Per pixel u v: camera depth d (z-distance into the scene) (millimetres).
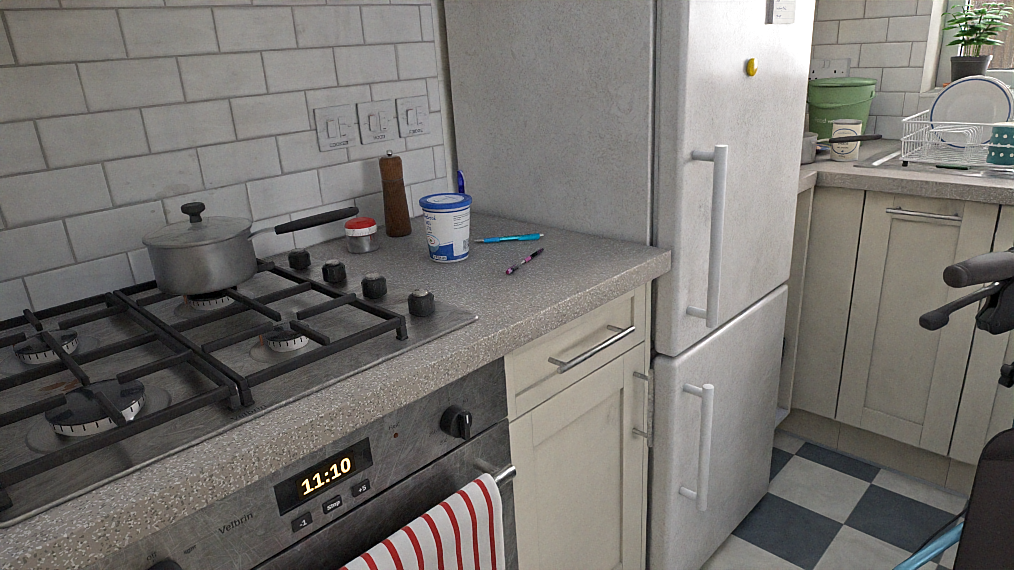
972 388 1669
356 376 789
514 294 1017
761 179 1375
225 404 731
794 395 2033
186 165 1136
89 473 619
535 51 1282
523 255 1201
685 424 1354
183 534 639
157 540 621
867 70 2136
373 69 1363
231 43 1147
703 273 1272
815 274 1876
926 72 2057
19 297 999
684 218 1174
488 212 1517
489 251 1237
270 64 1205
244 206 1226
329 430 721
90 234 1051
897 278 1730
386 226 1371
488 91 1404
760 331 1545
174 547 635
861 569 1605
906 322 1746
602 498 1282
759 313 1518
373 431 786
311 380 773
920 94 2036
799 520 1782
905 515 1772
